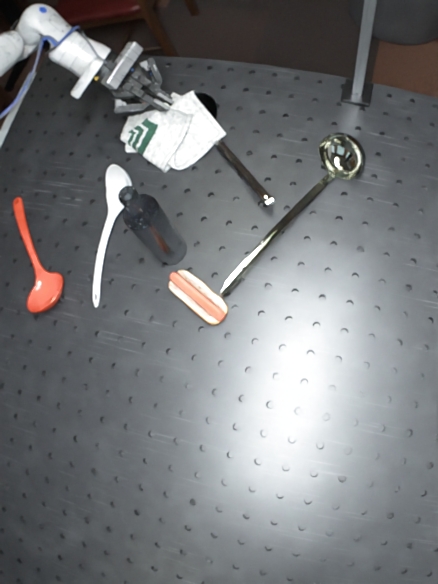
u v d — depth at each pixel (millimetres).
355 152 968
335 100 1028
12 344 933
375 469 903
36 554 859
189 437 909
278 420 917
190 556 870
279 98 1028
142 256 966
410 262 980
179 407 918
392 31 1853
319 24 1974
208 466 901
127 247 969
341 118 1020
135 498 887
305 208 984
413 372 933
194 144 993
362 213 983
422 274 964
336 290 957
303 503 891
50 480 888
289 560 872
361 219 981
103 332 940
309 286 958
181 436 909
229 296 954
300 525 896
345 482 899
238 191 989
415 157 1006
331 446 910
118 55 807
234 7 1993
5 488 884
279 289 957
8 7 1596
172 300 951
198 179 993
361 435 913
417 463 905
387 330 946
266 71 1041
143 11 1514
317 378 930
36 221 978
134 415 914
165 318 946
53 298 941
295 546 877
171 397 921
